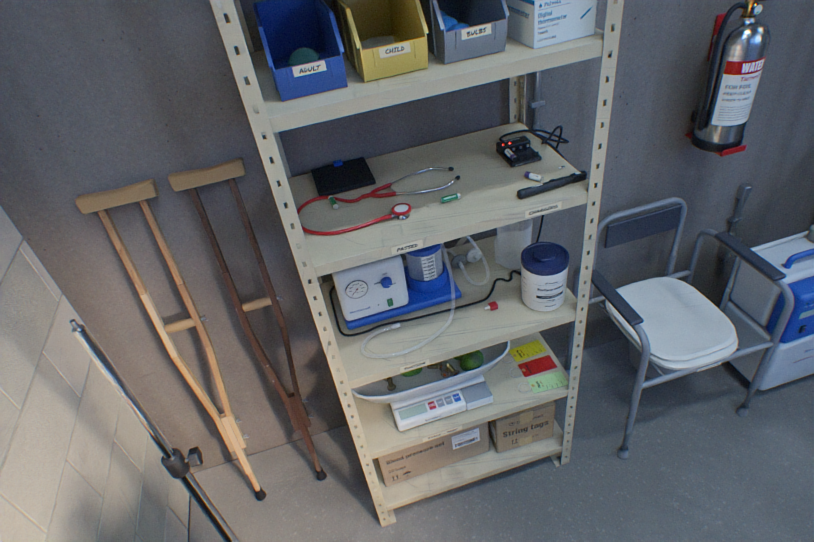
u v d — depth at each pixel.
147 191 1.441
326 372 2.092
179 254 1.623
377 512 1.881
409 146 1.621
